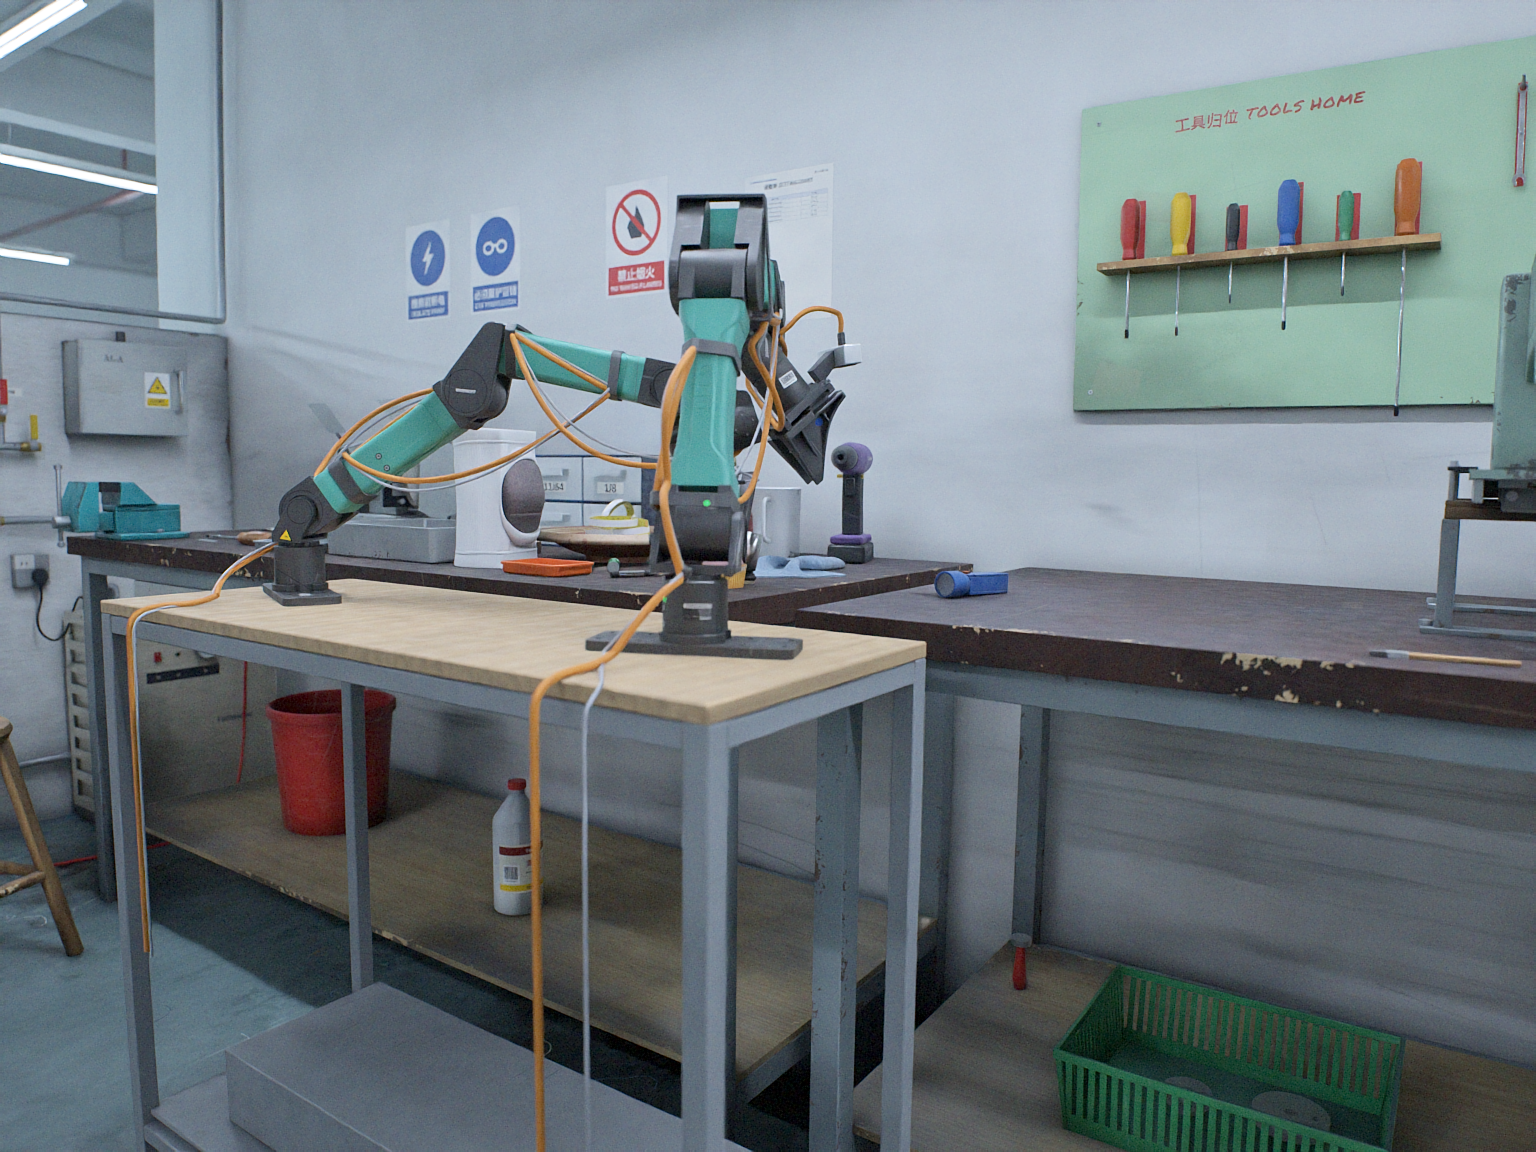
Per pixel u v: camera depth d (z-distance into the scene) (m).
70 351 2.850
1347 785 1.582
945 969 1.996
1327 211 1.527
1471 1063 1.418
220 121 3.149
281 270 3.084
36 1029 1.817
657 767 2.374
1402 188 1.433
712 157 2.171
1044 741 1.785
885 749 2.037
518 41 2.466
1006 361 1.845
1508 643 1.013
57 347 2.874
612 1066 1.762
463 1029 1.402
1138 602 1.321
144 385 2.968
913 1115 1.309
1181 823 1.728
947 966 1.993
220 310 3.201
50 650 2.910
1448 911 1.515
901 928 1.076
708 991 0.784
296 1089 1.252
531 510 1.693
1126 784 1.776
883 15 1.929
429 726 2.830
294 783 2.268
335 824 2.284
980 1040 1.489
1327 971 1.614
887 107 1.939
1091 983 1.661
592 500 2.102
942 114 1.878
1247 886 1.675
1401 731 0.890
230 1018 1.883
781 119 2.070
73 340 2.835
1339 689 0.898
